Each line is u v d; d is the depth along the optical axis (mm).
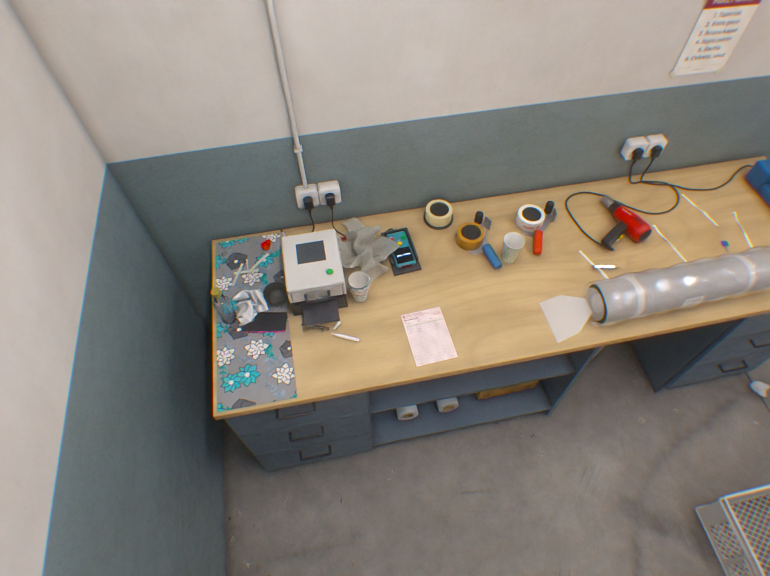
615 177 2224
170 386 1894
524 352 1748
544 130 1912
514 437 2483
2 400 962
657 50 1707
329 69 1533
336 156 1819
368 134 1766
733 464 2393
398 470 2400
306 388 1681
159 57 1397
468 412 2445
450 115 1768
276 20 1380
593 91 1802
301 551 2208
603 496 2323
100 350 1396
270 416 1785
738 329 2018
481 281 1916
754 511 2269
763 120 2102
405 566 2172
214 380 1700
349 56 1511
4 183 1082
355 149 1809
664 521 2258
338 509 2305
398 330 1801
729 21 1658
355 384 1688
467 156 1946
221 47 1411
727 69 1834
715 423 2508
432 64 1588
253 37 1406
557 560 2177
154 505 1567
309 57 1488
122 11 1280
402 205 2102
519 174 2087
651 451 2435
